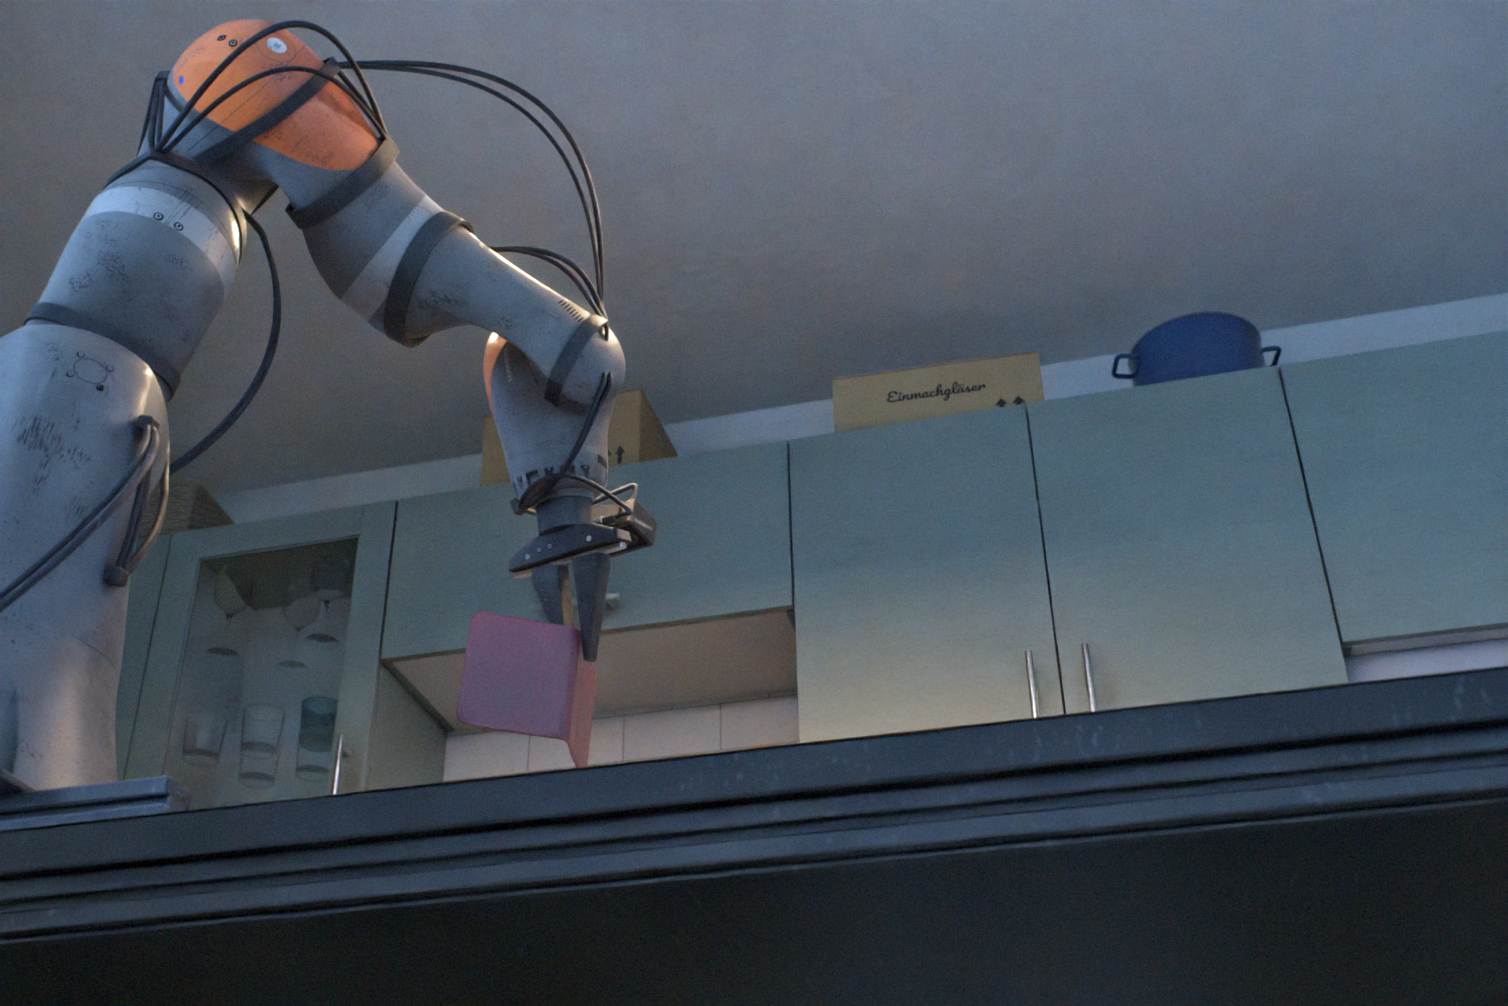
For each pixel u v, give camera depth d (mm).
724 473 3025
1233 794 814
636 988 1175
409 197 1558
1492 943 1113
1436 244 3081
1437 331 3203
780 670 3065
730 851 861
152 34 2600
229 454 3623
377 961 1109
